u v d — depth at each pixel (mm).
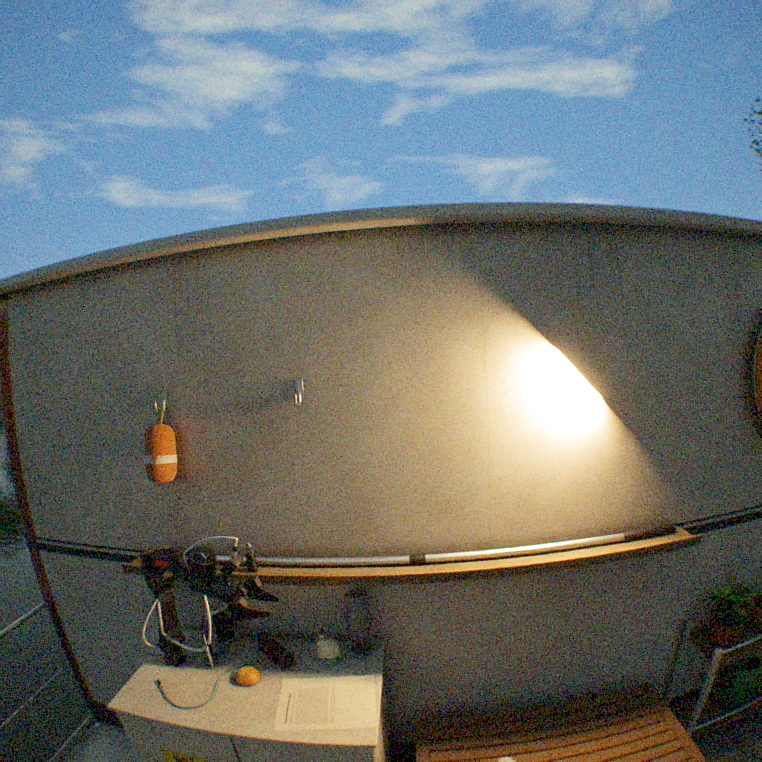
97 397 1285
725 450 1196
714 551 1222
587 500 1231
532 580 1257
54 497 1324
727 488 1204
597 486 1227
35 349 1287
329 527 1274
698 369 1184
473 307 1208
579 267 1184
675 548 1077
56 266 1180
